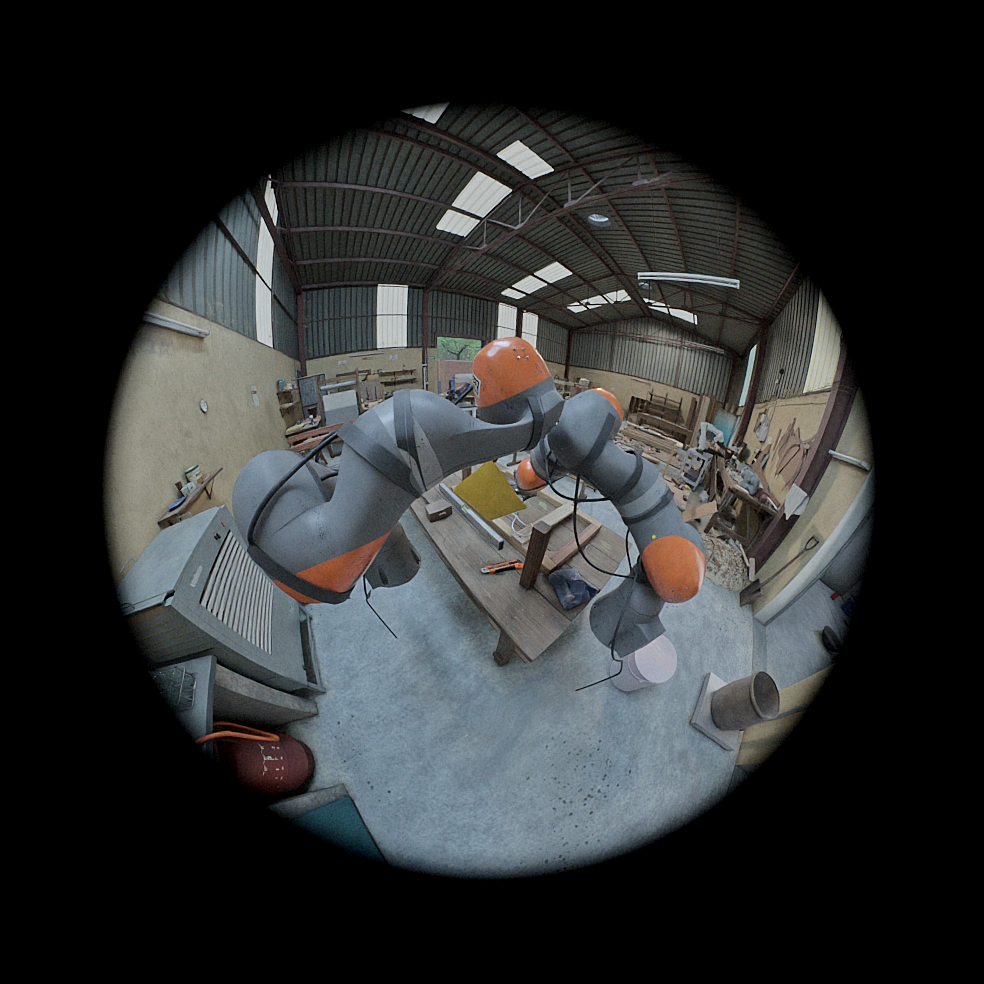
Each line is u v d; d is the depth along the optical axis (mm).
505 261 4211
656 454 4730
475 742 593
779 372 1198
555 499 1182
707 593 1231
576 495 398
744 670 496
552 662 1013
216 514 429
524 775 423
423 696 798
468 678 927
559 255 3754
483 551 888
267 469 151
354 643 992
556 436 381
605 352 9303
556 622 607
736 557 1240
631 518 387
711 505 1883
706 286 2049
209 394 674
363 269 3359
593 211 1677
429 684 868
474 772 442
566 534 995
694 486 3023
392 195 1251
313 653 794
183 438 438
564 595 682
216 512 432
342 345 4823
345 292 3887
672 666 614
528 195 1635
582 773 386
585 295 6077
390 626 1160
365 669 863
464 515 1086
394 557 668
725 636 813
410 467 214
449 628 1212
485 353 256
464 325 6994
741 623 832
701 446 2710
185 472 447
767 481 1479
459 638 1155
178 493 393
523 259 4120
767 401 1755
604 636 517
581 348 10371
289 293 2393
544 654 1065
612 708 686
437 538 938
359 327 4846
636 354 7964
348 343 4913
